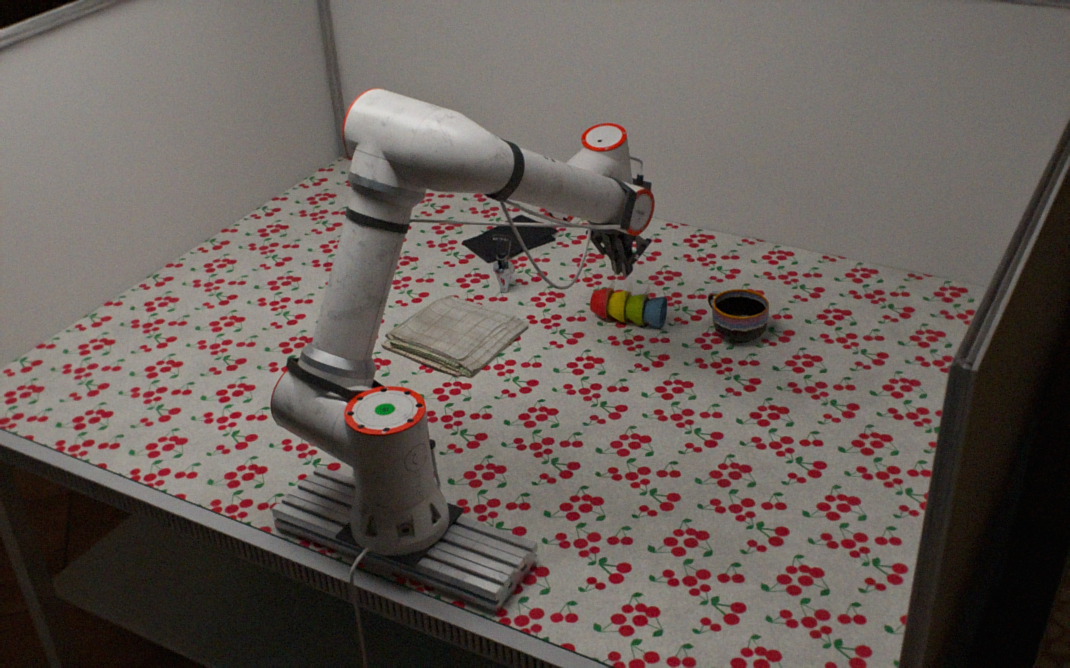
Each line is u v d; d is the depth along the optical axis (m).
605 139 2.079
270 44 2.788
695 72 2.517
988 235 2.377
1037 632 2.632
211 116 2.677
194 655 2.371
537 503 1.936
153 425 2.161
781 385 2.178
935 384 2.160
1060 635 1.450
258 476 2.025
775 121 2.482
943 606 1.422
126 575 2.570
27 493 3.190
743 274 2.518
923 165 2.372
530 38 2.675
